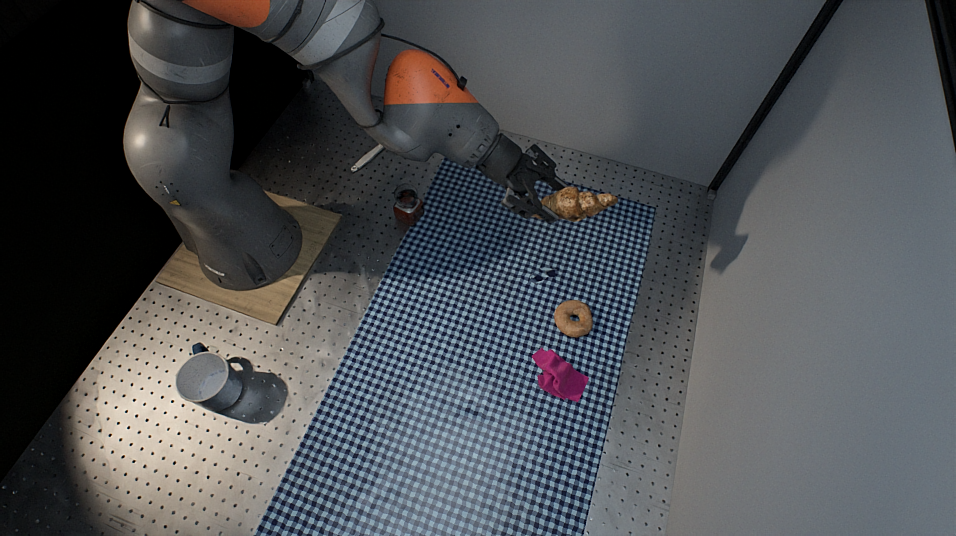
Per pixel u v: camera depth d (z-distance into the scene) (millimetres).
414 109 788
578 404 1066
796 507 574
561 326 1132
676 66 1119
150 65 712
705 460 872
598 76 1207
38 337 1967
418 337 1131
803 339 676
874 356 523
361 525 940
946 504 384
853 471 499
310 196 1321
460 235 1272
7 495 944
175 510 942
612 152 1389
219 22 713
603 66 1180
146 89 838
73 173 2383
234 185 985
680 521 895
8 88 2662
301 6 640
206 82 756
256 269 1158
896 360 488
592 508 966
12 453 1749
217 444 1005
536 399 1069
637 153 1362
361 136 1432
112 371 1072
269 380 1073
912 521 410
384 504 959
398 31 1293
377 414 1044
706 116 1197
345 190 1334
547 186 1359
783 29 979
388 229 1276
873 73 704
